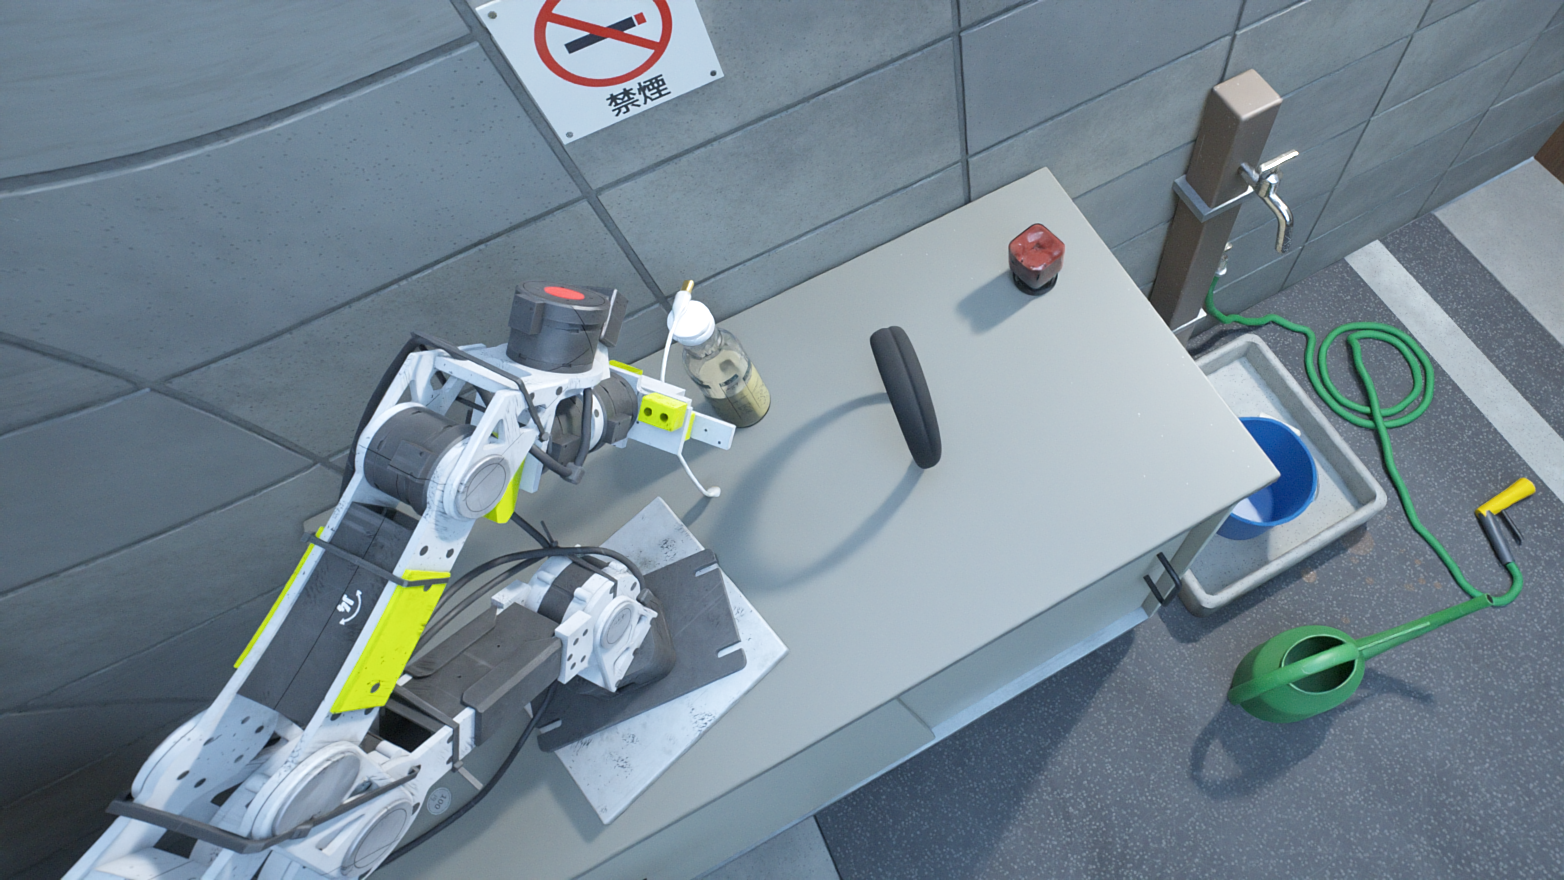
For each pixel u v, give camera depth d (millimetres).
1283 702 1554
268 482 950
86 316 713
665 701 881
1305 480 1693
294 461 943
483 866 846
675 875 1398
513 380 556
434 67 673
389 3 621
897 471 996
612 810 846
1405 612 1758
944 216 1150
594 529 990
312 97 649
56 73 584
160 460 859
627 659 823
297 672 520
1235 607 1785
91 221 657
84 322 716
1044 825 1635
